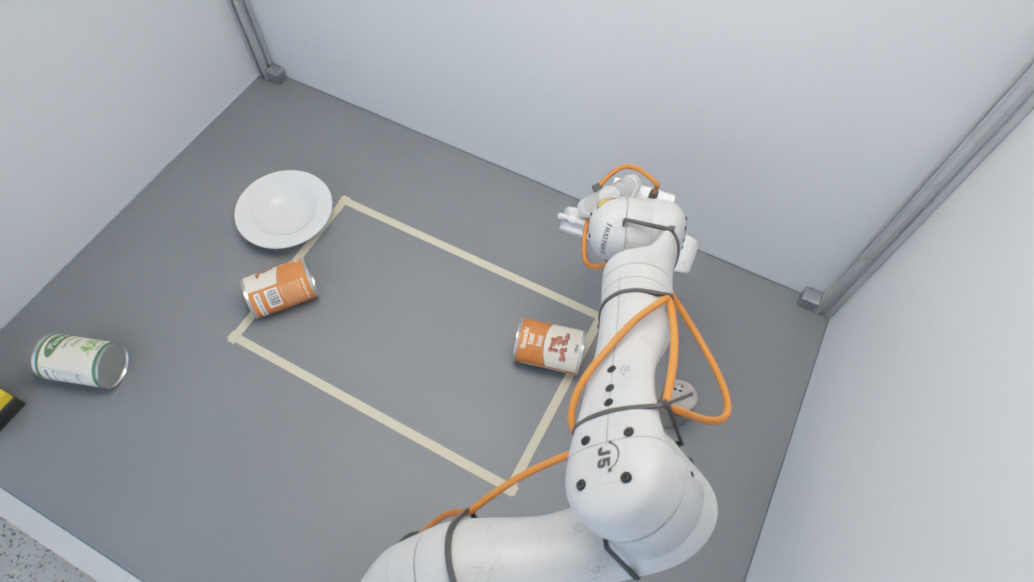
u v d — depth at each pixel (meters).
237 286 1.179
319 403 1.075
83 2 1.022
